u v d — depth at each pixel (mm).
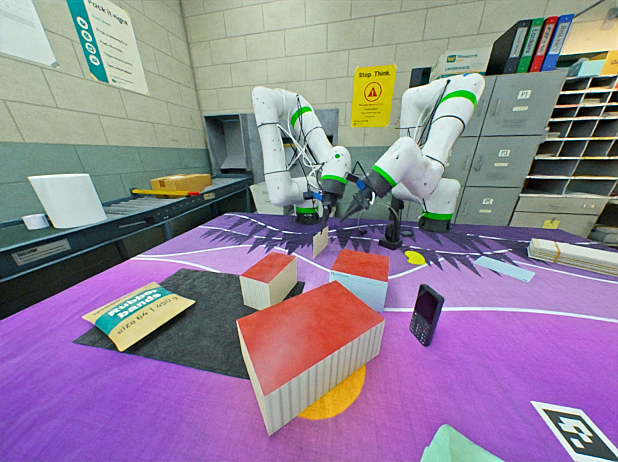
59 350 395
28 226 936
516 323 449
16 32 1014
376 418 290
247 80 2007
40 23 1086
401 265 686
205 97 2160
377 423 284
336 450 259
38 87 1097
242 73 1993
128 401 312
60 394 322
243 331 324
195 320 461
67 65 1198
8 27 990
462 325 445
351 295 408
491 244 838
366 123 1915
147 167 1705
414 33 1609
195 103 2152
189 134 2106
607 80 1366
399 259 725
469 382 334
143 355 381
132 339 387
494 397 314
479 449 252
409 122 899
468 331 430
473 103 704
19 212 1066
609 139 1447
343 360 314
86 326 450
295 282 583
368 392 321
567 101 1477
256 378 262
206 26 1912
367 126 1922
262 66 1932
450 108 703
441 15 1538
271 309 370
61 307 507
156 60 1711
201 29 1930
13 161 1035
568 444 262
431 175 644
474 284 584
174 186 1459
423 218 1008
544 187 1758
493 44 1508
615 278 606
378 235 940
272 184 903
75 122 1250
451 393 319
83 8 1246
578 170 1764
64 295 551
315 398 305
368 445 263
